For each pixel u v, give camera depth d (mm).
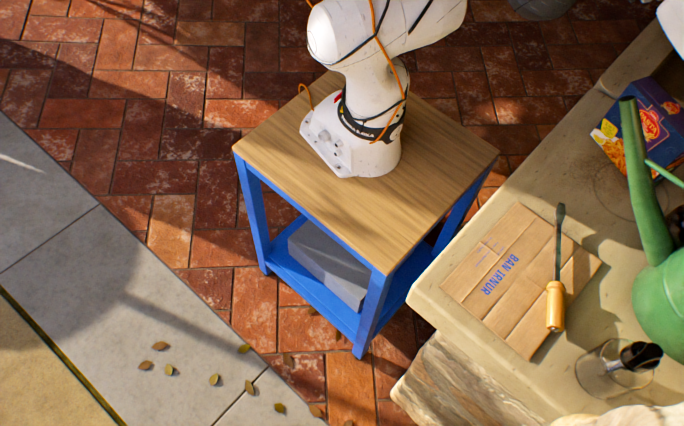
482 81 2117
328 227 1005
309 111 1133
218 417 1448
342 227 997
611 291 785
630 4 2380
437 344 1007
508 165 1921
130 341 1536
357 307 1415
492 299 762
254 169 1080
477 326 746
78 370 1498
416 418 1445
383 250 977
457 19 800
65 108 1937
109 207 1748
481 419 1084
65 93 1971
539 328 745
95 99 1966
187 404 1460
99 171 1814
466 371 984
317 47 758
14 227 1697
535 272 787
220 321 1577
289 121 1117
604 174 889
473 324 747
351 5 735
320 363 1531
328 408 1475
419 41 793
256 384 1494
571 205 855
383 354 1554
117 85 2005
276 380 1502
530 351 728
